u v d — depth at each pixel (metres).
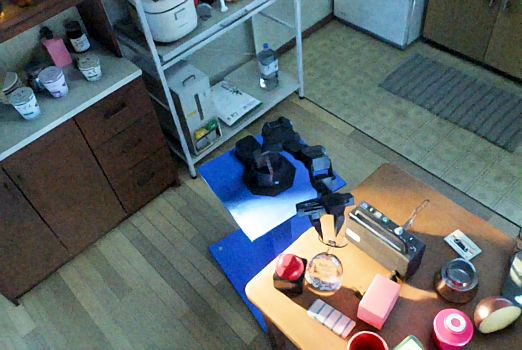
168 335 2.220
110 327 2.277
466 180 2.583
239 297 2.301
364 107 3.022
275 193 1.830
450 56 3.240
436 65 3.181
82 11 2.196
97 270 2.484
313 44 3.491
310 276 1.254
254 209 1.805
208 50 2.962
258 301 1.527
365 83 3.162
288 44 3.455
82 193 2.278
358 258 1.584
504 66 2.938
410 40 3.301
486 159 2.657
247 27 3.088
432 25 3.160
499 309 1.303
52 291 2.436
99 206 2.400
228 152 2.004
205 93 2.499
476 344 1.368
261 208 1.804
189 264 2.446
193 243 2.523
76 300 2.387
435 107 2.938
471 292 1.421
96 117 2.104
